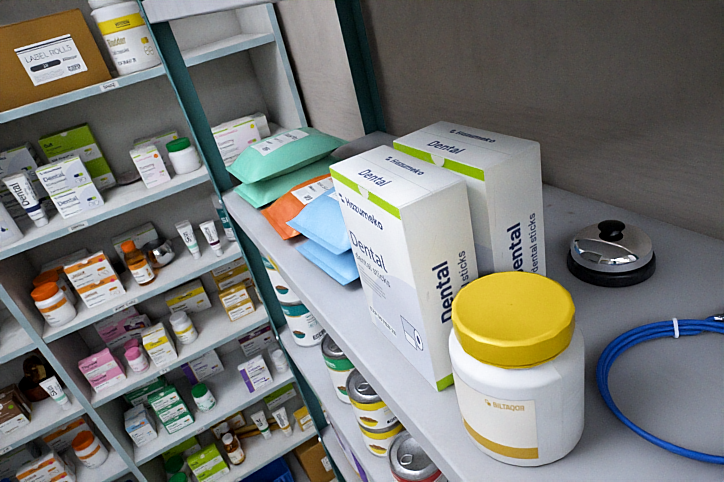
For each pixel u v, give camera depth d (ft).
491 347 0.866
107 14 3.444
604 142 1.757
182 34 4.476
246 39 3.969
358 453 2.349
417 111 2.770
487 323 0.905
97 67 3.539
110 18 3.459
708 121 1.415
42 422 4.261
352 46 2.900
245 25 4.515
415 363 1.276
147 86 4.491
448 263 1.063
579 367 0.904
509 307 0.929
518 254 1.164
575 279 1.463
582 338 0.935
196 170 4.234
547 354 0.860
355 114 3.521
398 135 3.087
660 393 1.071
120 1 3.470
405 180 1.053
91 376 4.358
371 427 2.190
